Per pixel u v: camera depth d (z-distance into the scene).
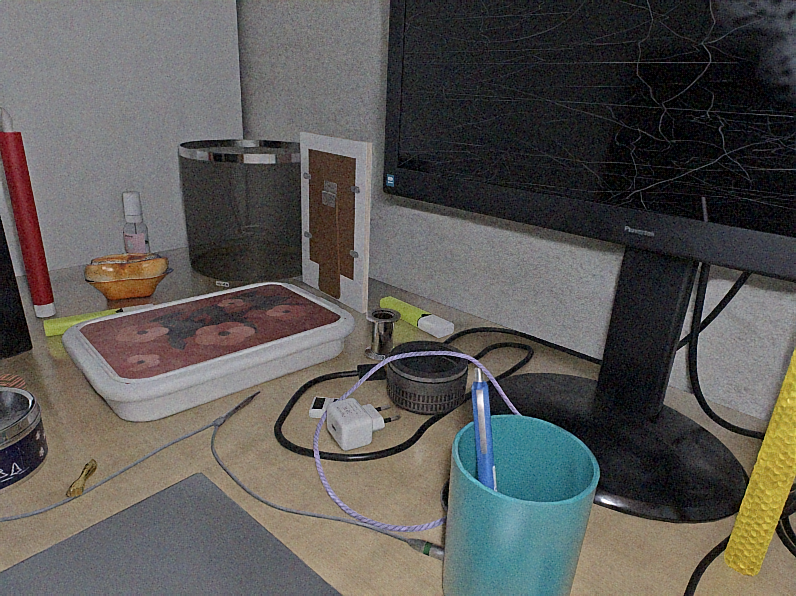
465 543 0.295
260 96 0.998
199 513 0.363
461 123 0.510
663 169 0.400
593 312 0.652
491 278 0.742
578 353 0.646
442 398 0.499
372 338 0.618
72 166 0.844
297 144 0.922
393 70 0.547
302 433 0.481
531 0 0.437
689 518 0.399
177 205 0.984
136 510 0.363
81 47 0.809
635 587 0.346
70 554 0.327
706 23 0.361
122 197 0.911
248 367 0.521
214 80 0.970
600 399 0.531
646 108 0.398
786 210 0.355
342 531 0.377
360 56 0.810
